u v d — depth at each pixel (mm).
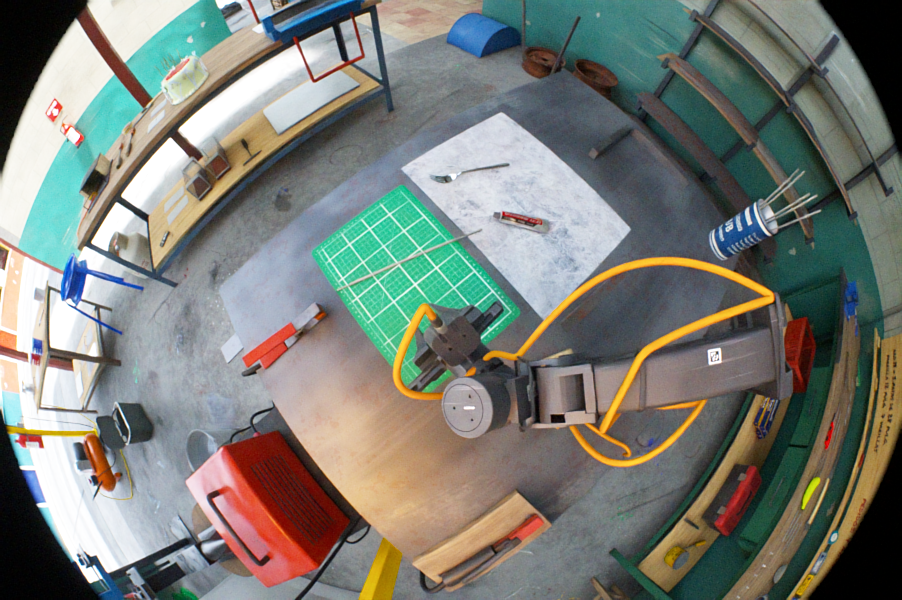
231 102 1841
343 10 835
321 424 456
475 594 976
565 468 444
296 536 474
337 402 468
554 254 548
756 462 912
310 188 1547
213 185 1295
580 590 958
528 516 400
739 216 462
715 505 831
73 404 951
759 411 986
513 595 970
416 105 1738
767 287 1469
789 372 120
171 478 1019
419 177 586
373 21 1023
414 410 470
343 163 1595
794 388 936
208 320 1323
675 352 204
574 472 442
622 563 886
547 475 441
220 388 1228
